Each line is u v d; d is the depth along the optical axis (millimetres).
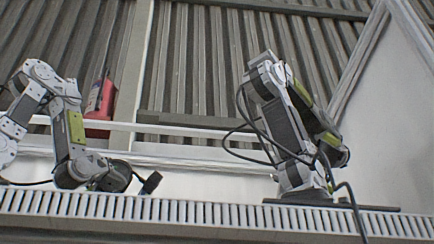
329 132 1170
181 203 628
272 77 944
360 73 1562
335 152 1087
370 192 1414
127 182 1005
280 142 924
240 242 643
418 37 1126
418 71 1207
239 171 1902
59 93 982
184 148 2134
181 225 604
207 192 1827
